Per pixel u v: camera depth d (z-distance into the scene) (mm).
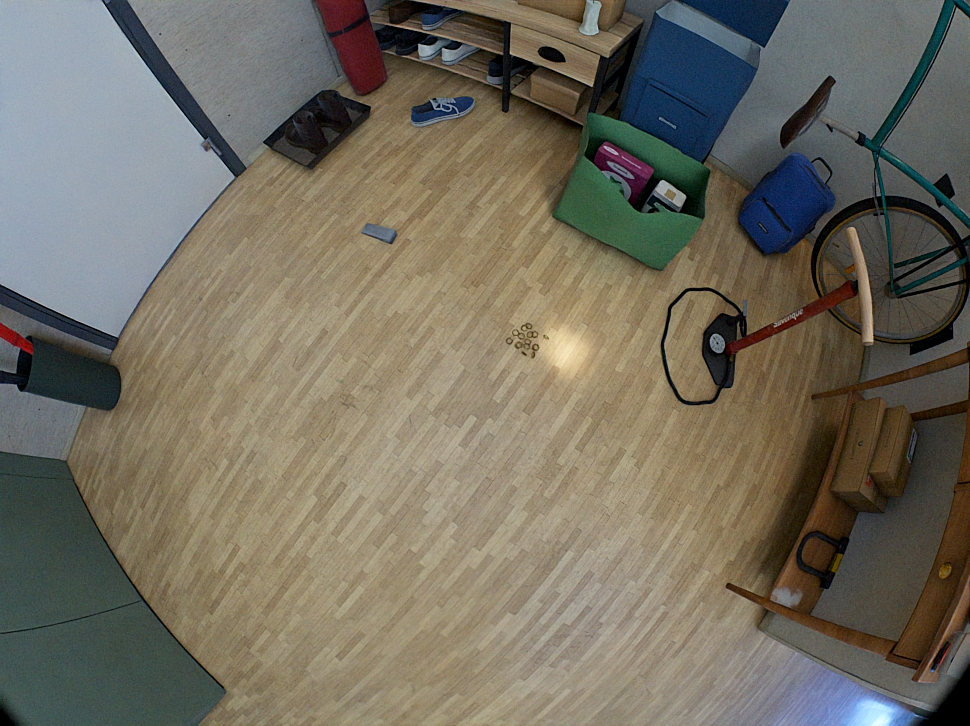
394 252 1177
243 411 1045
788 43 613
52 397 742
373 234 1182
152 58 668
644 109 963
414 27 1188
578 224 1094
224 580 875
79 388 856
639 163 958
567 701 729
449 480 970
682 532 882
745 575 808
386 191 1252
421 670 791
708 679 690
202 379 1081
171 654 683
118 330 1132
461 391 1041
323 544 921
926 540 299
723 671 691
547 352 1062
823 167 856
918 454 490
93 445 1012
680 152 908
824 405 946
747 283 1097
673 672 725
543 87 1158
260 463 996
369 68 1306
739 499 891
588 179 912
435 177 1260
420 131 1335
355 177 1281
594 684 744
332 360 1082
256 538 924
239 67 995
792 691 566
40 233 617
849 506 643
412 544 919
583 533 907
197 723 591
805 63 620
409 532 930
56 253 713
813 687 535
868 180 717
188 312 1159
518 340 1076
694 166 890
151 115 813
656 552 871
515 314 1099
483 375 1051
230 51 913
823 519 649
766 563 809
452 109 1306
